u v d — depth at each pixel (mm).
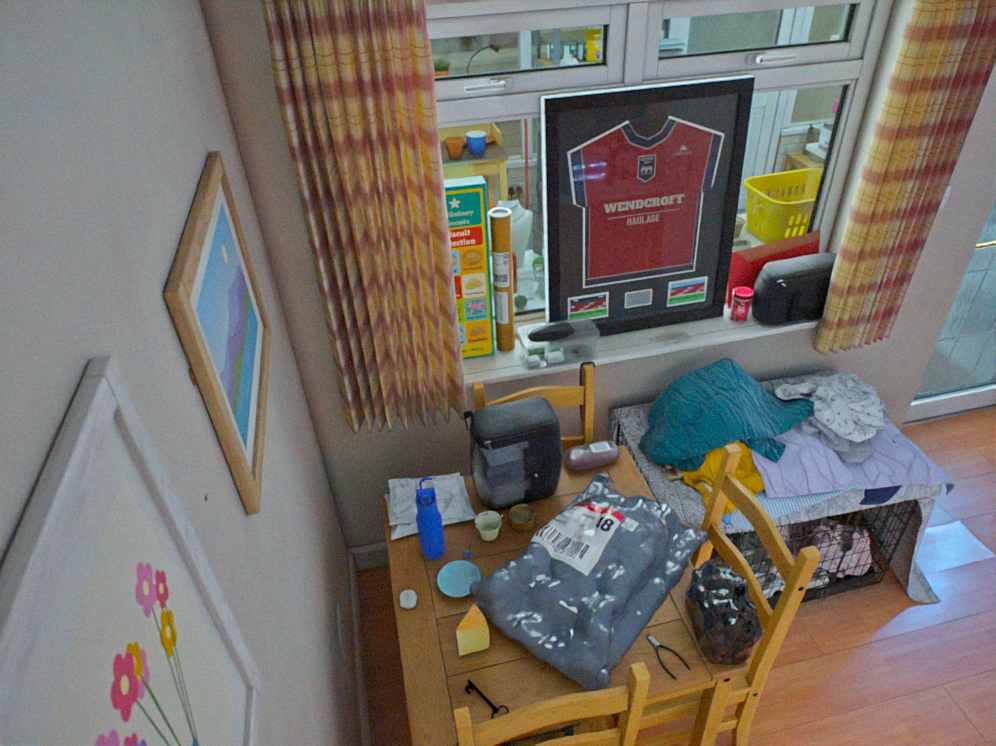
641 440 2457
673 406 2367
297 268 2022
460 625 1652
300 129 1720
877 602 2635
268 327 1614
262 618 1164
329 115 1676
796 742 2230
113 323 734
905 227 2325
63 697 489
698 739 1902
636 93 2109
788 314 2536
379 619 2646
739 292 2545
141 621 644
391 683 2437
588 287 2446
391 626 2620
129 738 579
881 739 2229
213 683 817
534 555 1807
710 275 2543
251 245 1710
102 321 706
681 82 2149
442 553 1944
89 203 725
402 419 2291
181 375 944
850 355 2812
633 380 2603
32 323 562
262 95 1733
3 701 407
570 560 1784
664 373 2620
